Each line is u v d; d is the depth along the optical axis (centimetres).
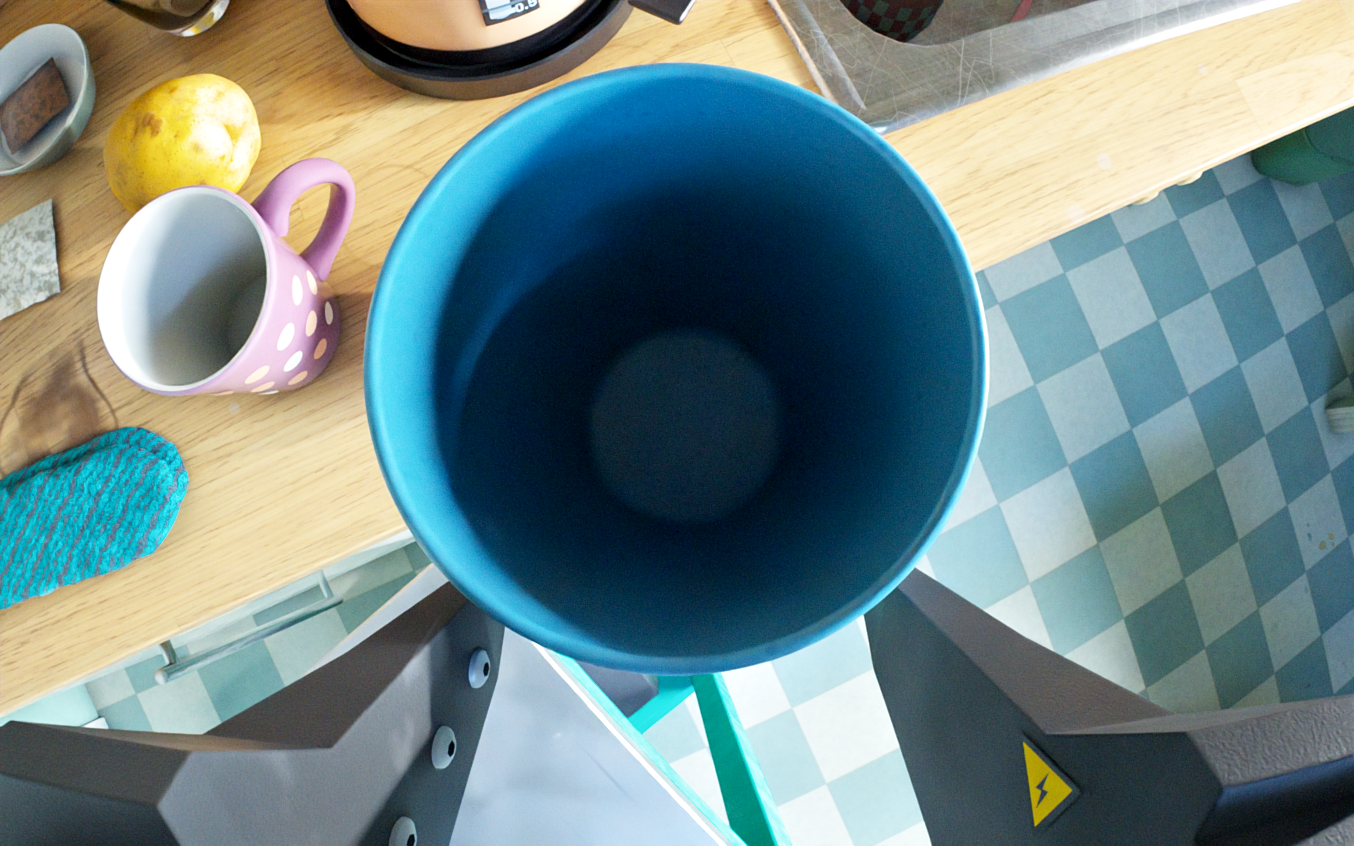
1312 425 129.5
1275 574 128.0
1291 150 118.7
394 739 8.3
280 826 6.1
